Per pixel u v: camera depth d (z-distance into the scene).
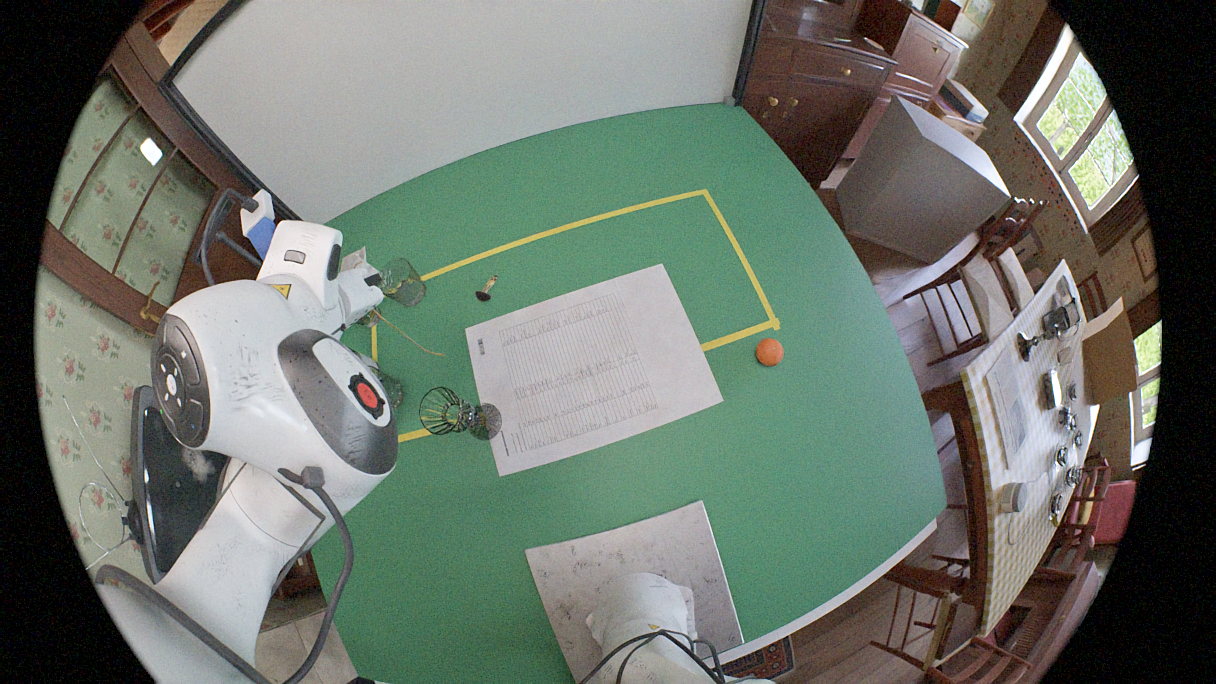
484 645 0.429
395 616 0.444
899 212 1.206
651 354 0.603
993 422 0.424
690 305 0.631
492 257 0.698
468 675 0.399
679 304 0.633
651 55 0.672
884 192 1.131
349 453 0.147
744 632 0.412
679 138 0.797
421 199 0.784
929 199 1.035
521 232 0.715
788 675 0.783
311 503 0.137
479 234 0.723
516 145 0.825
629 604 0.376
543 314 0.643
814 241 0.667
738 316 0.617
